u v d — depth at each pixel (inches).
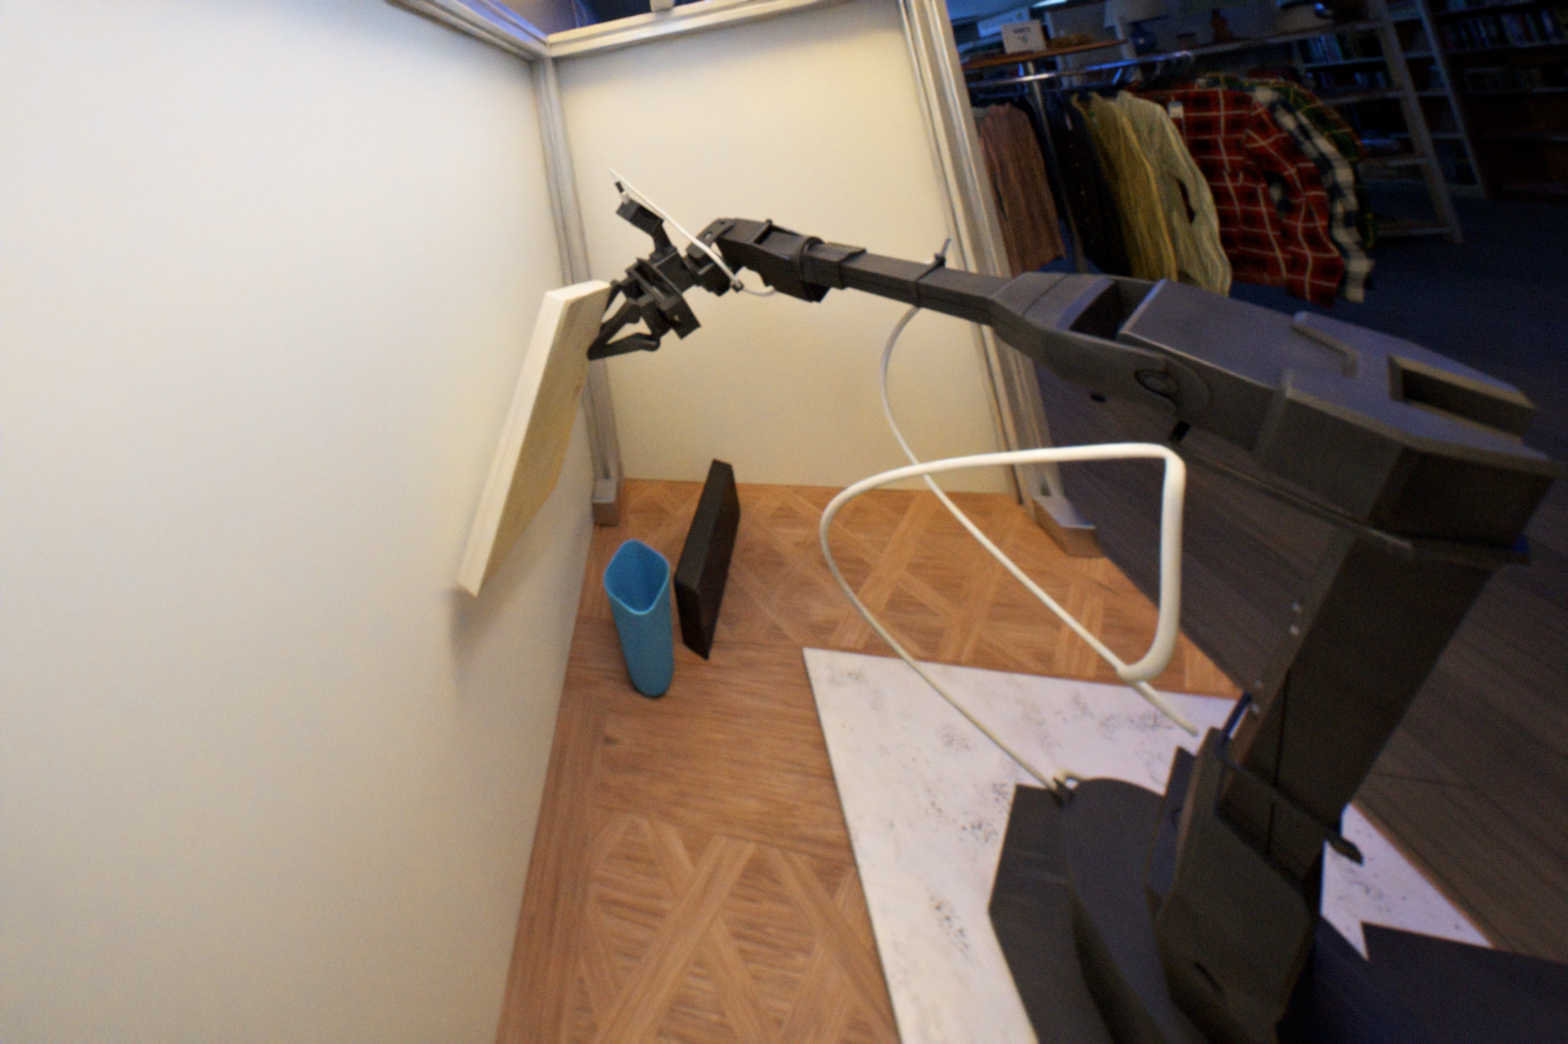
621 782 13.84
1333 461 5.79
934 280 11.19
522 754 13.18
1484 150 100.67
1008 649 15.60
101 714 5.11
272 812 6.61
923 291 11.15
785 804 12.90
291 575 7.51
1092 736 12.97
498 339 16.44
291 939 6.56
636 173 26.51
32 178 5.34
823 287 15.22
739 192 25.00
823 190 23.92
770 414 24.13
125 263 6.07
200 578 6.26
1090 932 8.92
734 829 12.59
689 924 11.20
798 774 13.44
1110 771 12.28
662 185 26.09
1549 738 26.91
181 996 5.34
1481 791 25.47
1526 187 96.56
